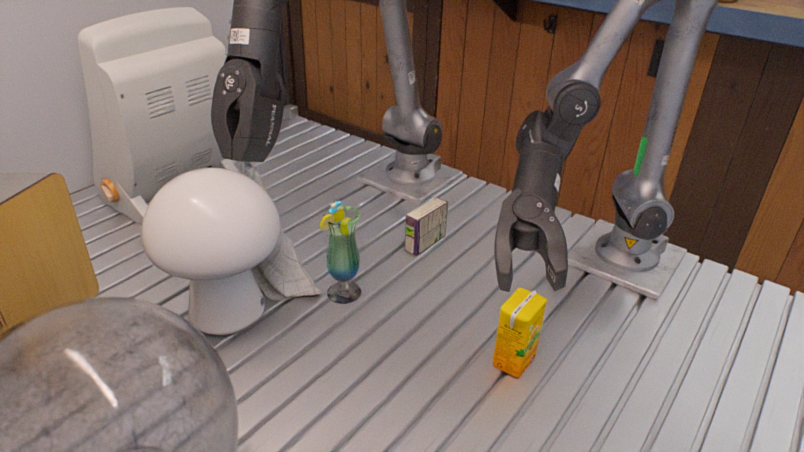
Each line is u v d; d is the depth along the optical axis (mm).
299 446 682
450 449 683
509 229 785
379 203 1154
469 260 1000
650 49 1848
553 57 2056
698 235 2005
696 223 1991
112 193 1065
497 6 2106
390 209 1151
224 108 768
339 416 720
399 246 1035
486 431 706
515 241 830
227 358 797
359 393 751
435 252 1018
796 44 1384
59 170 1127
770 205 1821
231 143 776
